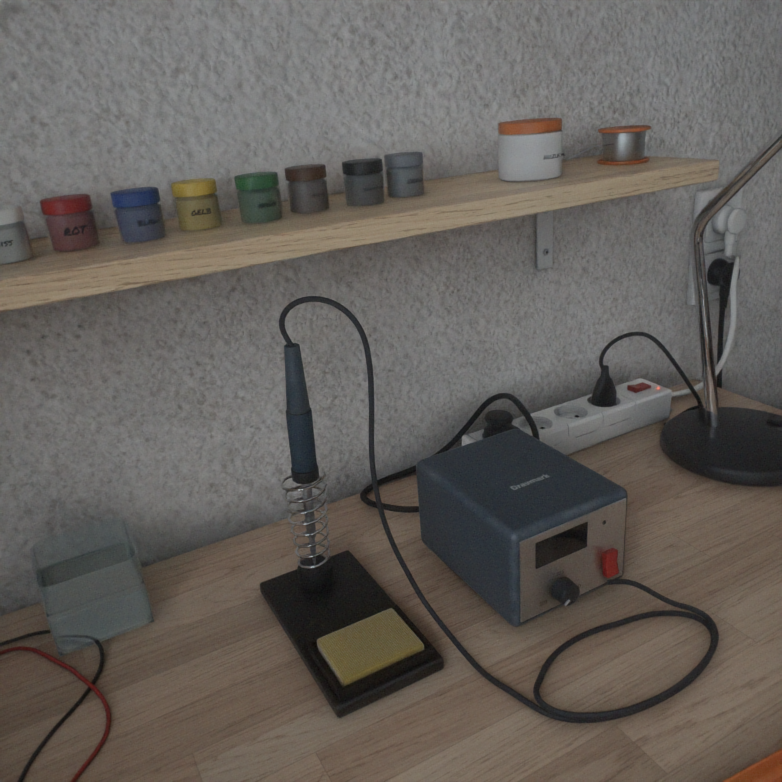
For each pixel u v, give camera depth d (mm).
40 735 525
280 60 644
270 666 571
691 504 733
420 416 839
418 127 727
